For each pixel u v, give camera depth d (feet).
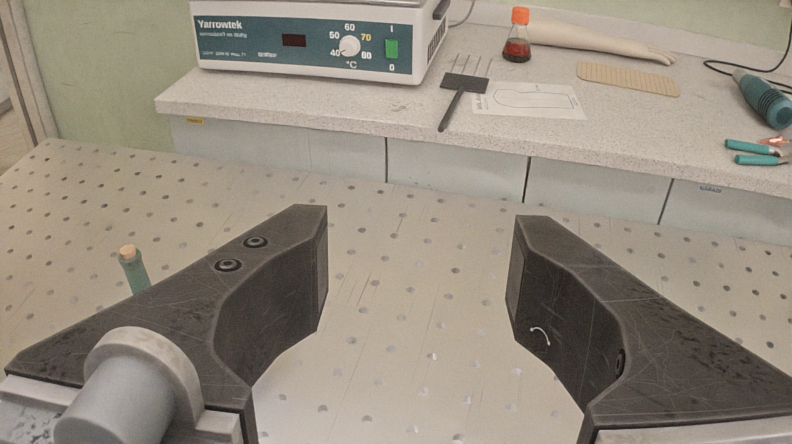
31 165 3.392
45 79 6.292
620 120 3.226
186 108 3.481
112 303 2.400
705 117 3.304
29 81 6.097
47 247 2.710
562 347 0.389
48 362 0.255
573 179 3.204
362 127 3.245
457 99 3.317
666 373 0.268
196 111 3.476
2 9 5.492
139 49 5.690
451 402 2.014
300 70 3.604
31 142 6.693
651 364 0.276
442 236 2.783
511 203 2.999
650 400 0.249
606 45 4.044
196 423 0.230
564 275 0.381
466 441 1.879
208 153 3.794
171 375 0.218
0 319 2.280
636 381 0.263
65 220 2.928
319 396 2.038
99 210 2.972
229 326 0.339
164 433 0.216
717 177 2.826
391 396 2.039
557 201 3.321
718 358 0.277
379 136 3.373
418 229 2.828
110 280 2.521
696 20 4.114
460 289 2.487
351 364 2.160
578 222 2.863
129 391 0.200
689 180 2.890
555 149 3.011
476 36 4.347
